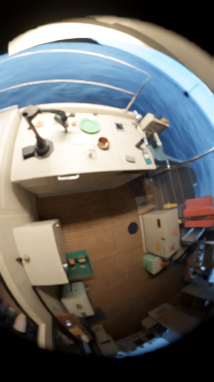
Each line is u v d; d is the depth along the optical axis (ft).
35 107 1.267
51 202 5.236
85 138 3.100
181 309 4.729
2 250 1.272
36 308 1.094
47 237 2.255
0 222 1.537
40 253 2.082
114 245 5.731
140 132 3.919
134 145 3.690
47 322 0.909
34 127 1.631
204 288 4.034
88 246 5.290
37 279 1.810
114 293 4.844
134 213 6.589
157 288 5.794
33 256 1.992
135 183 7.109
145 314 4.643
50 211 5.118
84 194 5.887
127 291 5.110
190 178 14.572
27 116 1.221
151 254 5.933
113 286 5.001
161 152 5.893
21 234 2.037
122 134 3.639
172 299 5.905
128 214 6.442
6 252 1.384
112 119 3.707
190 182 14.282
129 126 3.908
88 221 5.622
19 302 0.830
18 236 1.992
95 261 5.178
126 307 4.625
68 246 4.971
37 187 3.476
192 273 4.327
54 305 2.105
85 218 5.610
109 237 5.759
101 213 5.942
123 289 5.090
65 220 5.262
